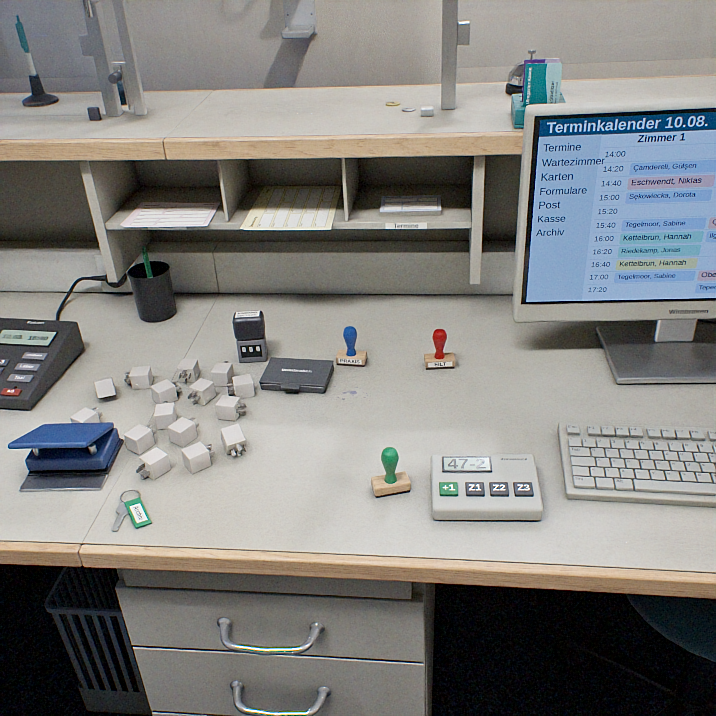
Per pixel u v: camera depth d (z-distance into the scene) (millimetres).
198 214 1403
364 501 1056
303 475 1107
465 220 1325
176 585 1054
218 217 1393
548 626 1764
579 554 958
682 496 1019
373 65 3036
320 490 1079
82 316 1545
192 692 1173
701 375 1244
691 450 1076
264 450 1160
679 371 1256
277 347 1408
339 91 1490
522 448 1133
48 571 1983
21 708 1663
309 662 1107
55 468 1125
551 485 1064
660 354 1301
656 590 932
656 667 1667
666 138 1113
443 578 961
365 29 2971
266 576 1026
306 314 1506
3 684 1715
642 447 1086
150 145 1283
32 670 1740
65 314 1555
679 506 1020
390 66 3031
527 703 1610
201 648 1116
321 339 1424
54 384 1341
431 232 1535
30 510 1076
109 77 1320
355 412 1228
